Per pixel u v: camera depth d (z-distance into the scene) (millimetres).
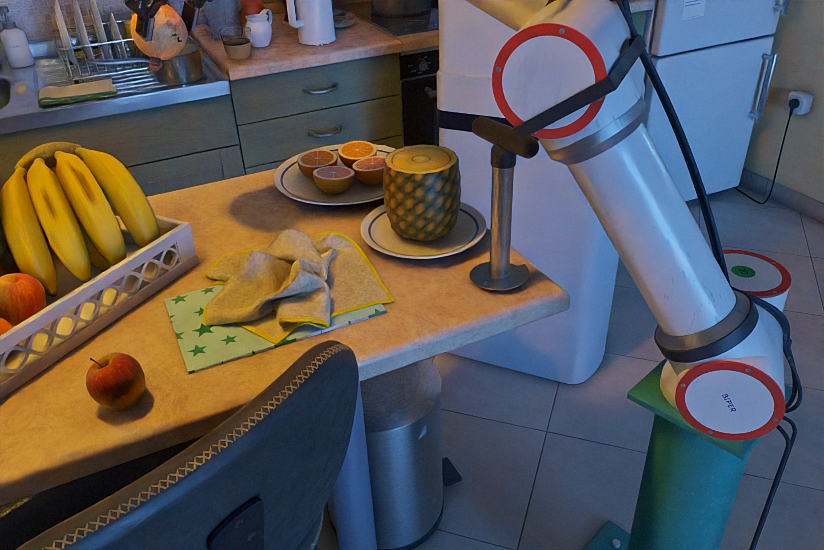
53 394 826
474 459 1891
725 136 2921
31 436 769
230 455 597
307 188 1259
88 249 1014
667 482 1086
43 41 2242
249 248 1100
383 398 1488
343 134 2223
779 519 1694
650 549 1179
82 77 2003
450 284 992
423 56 2216
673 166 2869
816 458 1848
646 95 2664
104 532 534
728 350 780
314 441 723
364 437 1298
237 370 850
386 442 1450
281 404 642
